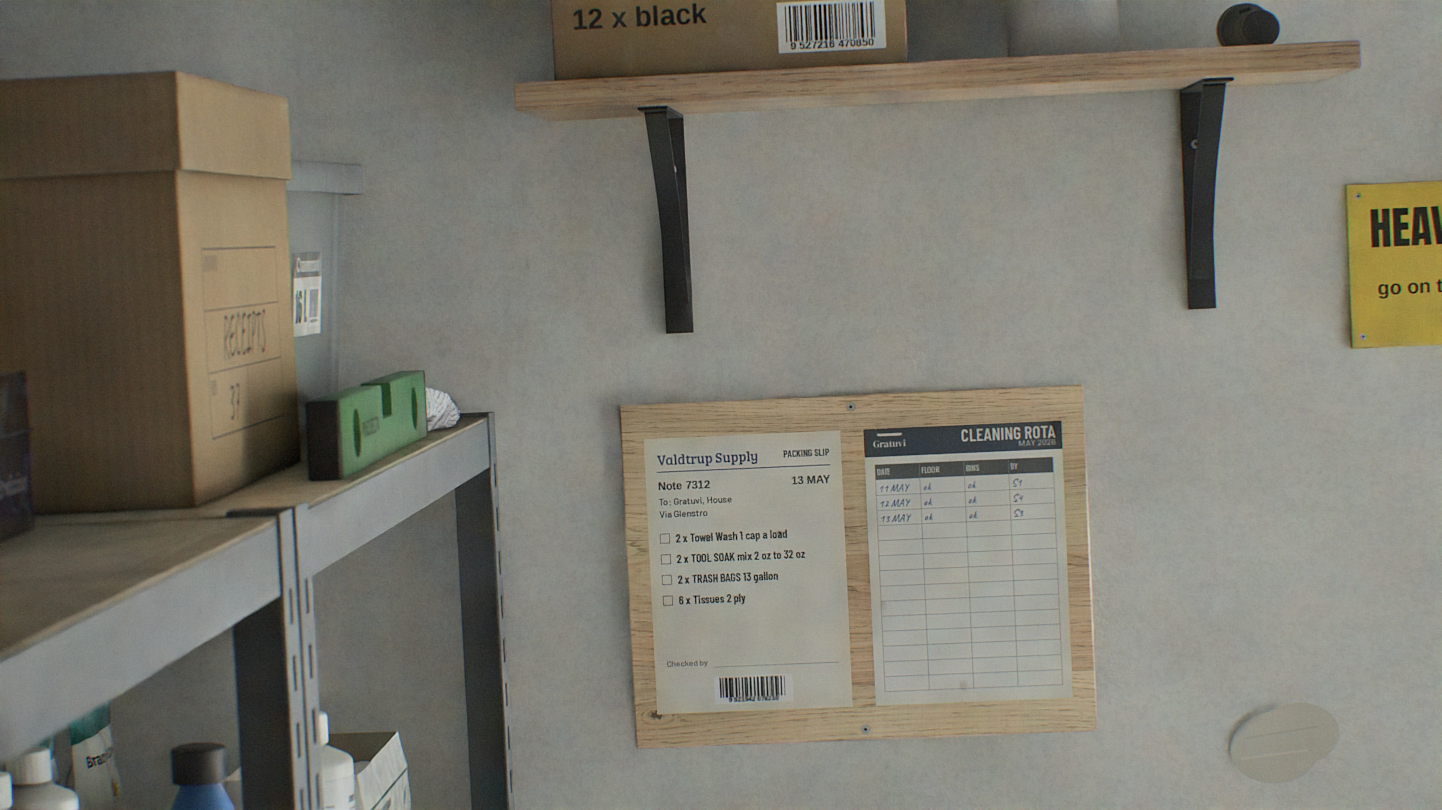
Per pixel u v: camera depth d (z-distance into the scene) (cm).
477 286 276.6
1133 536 274.9
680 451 275.6
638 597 276.6
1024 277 274.1
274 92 276.5
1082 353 274.2
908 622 275.4
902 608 275.4
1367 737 274.8
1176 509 274.6
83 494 189.1
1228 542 274.5
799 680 276.2
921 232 274.3
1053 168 273.5
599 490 277.0
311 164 244.4
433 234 276.5
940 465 274.5
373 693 279.0
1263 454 273.9
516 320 276.6
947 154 273.9
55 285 188.4
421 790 279.3
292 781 178.4
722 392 276.0
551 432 276.9
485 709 277.4
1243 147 272.5
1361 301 272.3
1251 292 273.2
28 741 125.5
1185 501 274.5
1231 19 261.6
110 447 188.9
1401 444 273.3
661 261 275.6
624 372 276.3
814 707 276.3
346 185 257.3
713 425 275.4
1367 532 273.8
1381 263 272.1
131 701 280.2
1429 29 271.2
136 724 280.3
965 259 274.3
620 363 276.3
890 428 274.6
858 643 275.8
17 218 188.3
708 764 277.9
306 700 183.0
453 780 279.1
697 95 249.5
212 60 276.6
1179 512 274.6
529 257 276.2
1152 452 274.4
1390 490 273.5
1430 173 271.9
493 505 272.7
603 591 277.5
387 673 278.9
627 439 275.8
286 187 235.7
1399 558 273.8
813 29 251.3
